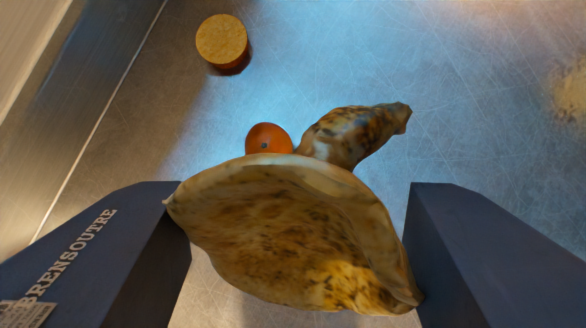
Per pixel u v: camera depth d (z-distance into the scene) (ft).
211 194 0.231
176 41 1.449
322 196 0.211
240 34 1.358
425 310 0.279
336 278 0.337
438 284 0.254
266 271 0.344
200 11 1.457
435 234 0.260
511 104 1.345
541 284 0.212
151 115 1.422
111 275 0.219
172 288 0.298
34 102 1.113
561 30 1.365
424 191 0.302
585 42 1.355
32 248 0.242
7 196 1.181
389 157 1.350
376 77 1.386
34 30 1.081
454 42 1.383
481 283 0.213
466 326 0.212
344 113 0.334
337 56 1.404
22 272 0.222
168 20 1.461
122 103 1.434
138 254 0.235
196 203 0.244
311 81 1.399
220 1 1.457
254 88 1.409
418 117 1.360
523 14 1.380
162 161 1.399
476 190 1.319
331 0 1.430
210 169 0.226
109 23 1.246
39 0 1.053
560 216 1.292
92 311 0.196
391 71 1.385
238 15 1.446
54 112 1.202
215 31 1.365
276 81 1.407
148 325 0.249
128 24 1.333
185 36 1.449
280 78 1.408
